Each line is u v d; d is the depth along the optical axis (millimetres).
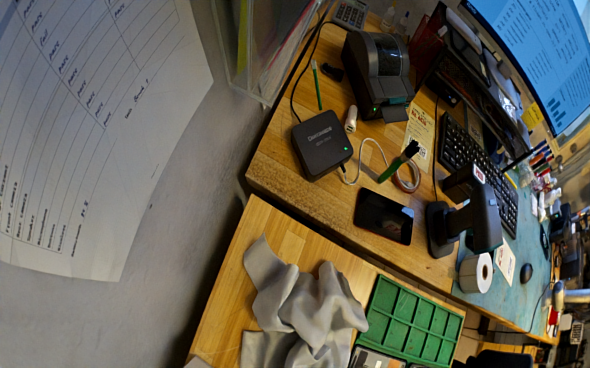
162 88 152
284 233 396
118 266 151
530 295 366
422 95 510
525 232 432
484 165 444
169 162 209
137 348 212
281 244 390
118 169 131
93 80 82
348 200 408
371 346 344
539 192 472
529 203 469
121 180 137
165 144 182
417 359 331
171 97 168
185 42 156
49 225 65
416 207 417
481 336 1041
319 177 398
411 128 470
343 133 409
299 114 450
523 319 338
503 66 358
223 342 330
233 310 349
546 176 405
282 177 409
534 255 411
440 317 364
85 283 109
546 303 328
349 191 413
